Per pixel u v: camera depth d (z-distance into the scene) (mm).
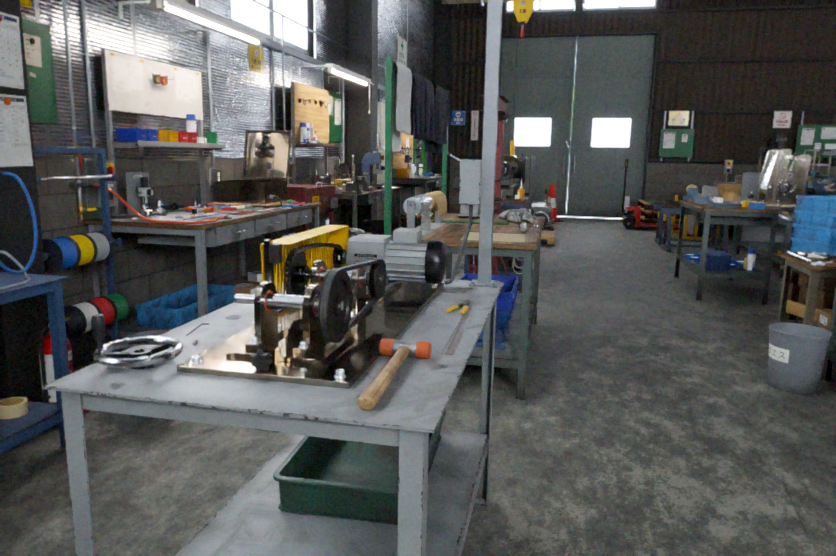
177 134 4238
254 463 2560
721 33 12313
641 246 9245
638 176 13225
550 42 13133
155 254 4461
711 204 5677
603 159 13317
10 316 2849
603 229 11411
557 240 9750
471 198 2061
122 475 2446
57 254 3109
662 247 9055
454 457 2086
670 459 2661
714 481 2485
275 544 1604
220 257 5327
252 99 5709
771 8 11989
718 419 3084
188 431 2843
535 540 2079
